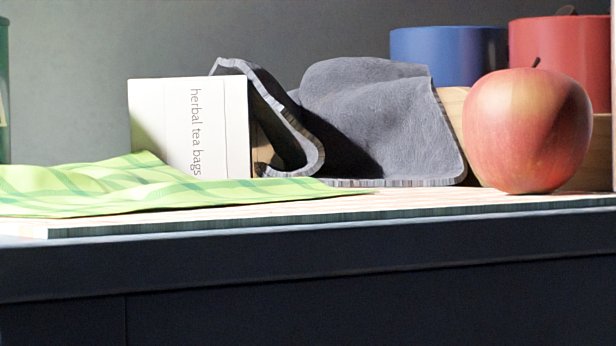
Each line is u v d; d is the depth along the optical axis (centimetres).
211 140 100.8
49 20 114.5
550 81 83.0
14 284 63.1
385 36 131.1
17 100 113.2
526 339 79.7
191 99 100.8
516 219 77.6
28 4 113.6
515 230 77.6
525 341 79.7
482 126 83.2
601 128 96.9
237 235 68.8
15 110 113.2
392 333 75.1
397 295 75.2
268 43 124.8
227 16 122.7
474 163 84.8
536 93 82.4
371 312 74.4
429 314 76.3
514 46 106.5
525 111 82.2
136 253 66.1
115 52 117.5
